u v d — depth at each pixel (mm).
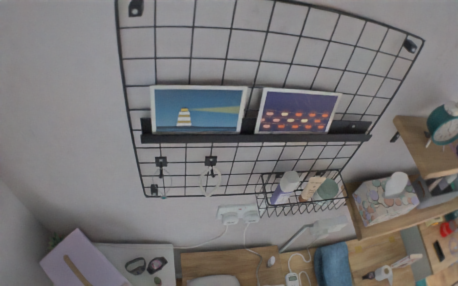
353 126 517
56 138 474
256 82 440
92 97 413
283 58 407
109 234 889
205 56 388
